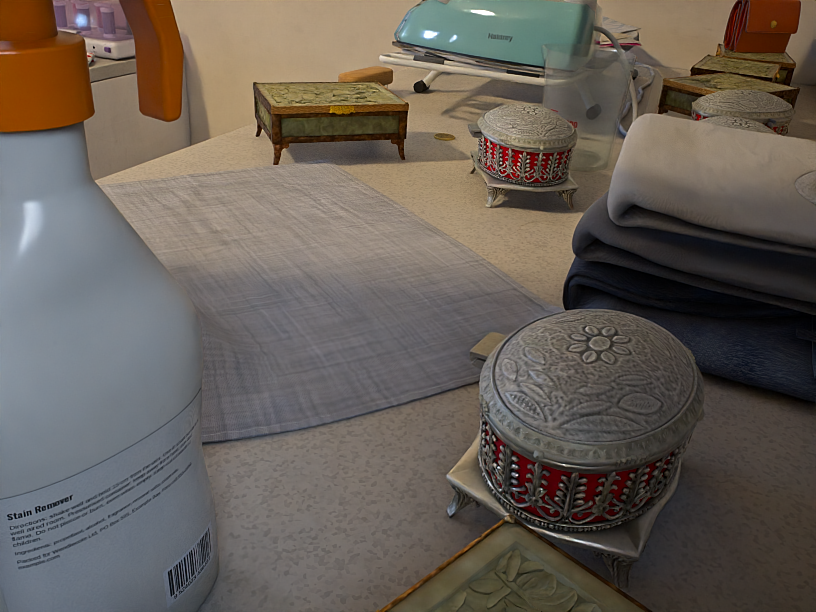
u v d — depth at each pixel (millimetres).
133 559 238
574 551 318
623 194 452
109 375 208
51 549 216
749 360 431
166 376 226
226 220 616
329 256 565
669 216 451
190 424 246
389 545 315
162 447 234
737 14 1220
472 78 1210
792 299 426
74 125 189
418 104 1027
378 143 847
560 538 293
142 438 225
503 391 302
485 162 696
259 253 562
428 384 421
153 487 237
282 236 593
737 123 696
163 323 223
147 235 578
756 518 342
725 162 559
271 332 461
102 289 204
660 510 313
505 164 671
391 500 339
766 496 356
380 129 776
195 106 1894
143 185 677
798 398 433
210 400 393
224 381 406
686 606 296
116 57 1657
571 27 840
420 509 335
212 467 351
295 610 283
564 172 682
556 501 288
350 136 767
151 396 222
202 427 374
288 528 320
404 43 964
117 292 209
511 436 285
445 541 318
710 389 436
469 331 476
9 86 171
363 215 642
